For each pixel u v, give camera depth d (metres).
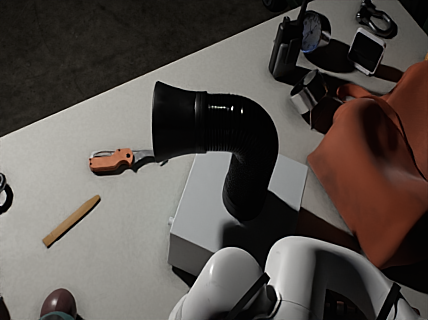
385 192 1.051
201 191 0.984
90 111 1.164
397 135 1.199
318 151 1.139
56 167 1.089
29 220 1.028
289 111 1.241
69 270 0.993
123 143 1.138
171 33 2.590
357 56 1.319
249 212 0.949
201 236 0.942
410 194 1.055
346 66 1.333
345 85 1.284
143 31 2.571
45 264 0.992
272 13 2.750
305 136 1.213
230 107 0.819
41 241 1.012
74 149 1.115
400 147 1.188
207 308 0.585
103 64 2.443
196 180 0.994
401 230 1.031
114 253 1.020
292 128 1.219
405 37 1.410
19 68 2.368
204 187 0.989
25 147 1.101
